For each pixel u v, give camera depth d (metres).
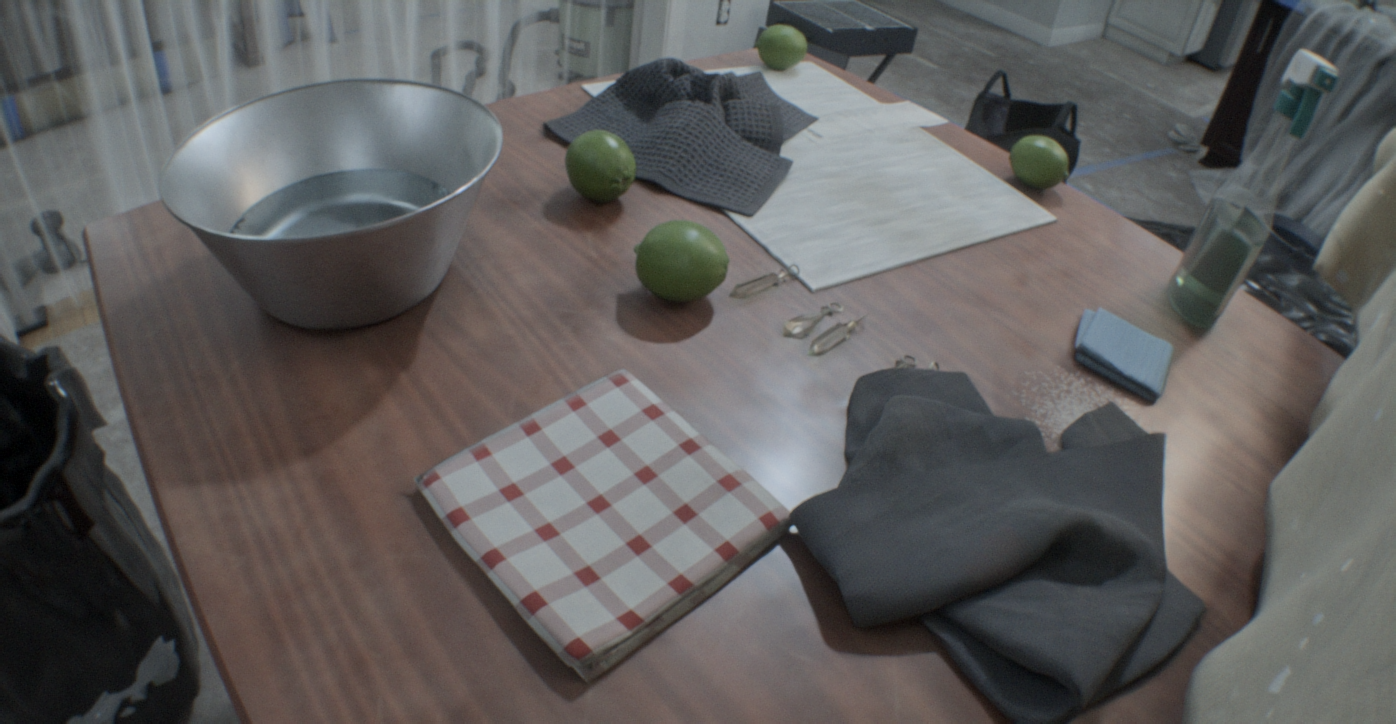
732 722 0.353
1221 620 0.416
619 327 0.569
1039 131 2.292
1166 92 4.044
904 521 0.436
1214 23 4.616
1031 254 0.728
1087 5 4.392
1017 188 0.841
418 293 0.538
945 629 0.397
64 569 0.682
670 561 0.412
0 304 1.416
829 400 0.535
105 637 0.744
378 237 0.449
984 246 0.726
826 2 2.547
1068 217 0.805
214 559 0.379
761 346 0.571
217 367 0.488
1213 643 0.403
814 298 0.624
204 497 0.408
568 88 0.898
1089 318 0.641
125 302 0.526
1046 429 0.536
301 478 0.430
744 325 0.587
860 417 0.513
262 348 0.508
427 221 0.470
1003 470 0.486
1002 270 0.697
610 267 0.625
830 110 0.927
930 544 0.421
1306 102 0.519
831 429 0.513
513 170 0.731
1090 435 0.519
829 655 0.386
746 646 0.386
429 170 0.615
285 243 0.423
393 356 0.518
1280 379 0.625
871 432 0.477
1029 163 0.815
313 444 0.451
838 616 0.405
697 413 0.511
